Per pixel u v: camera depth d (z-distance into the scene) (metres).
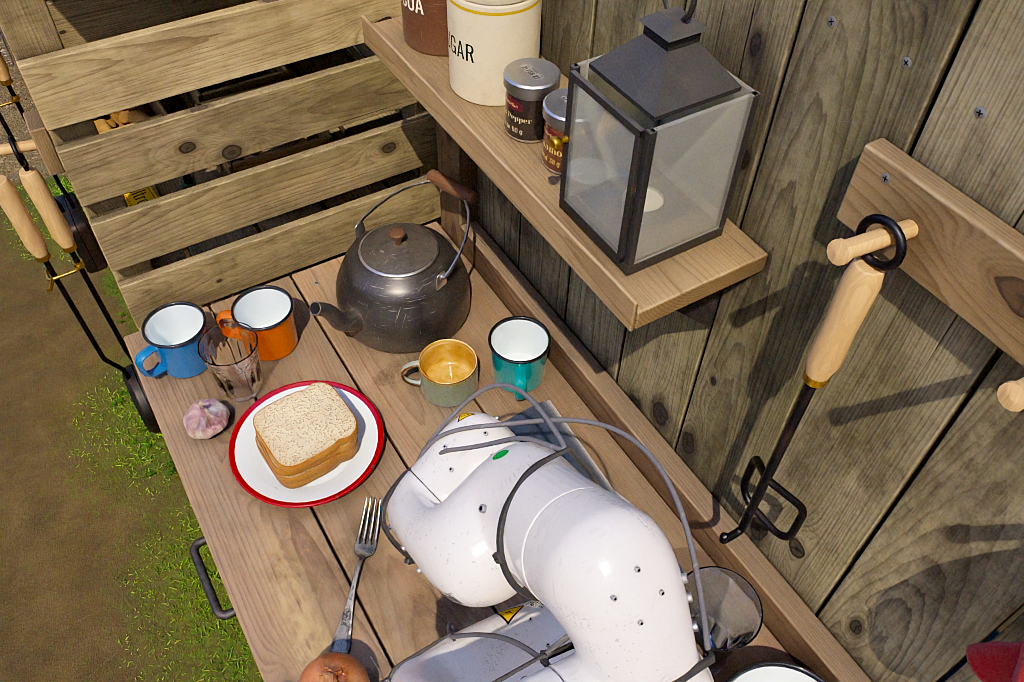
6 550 1.968
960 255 0.575
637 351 1.066
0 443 2.160
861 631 0.879
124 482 2.094
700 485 1.044
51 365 2.329
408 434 1.144
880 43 0.589
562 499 0.506
